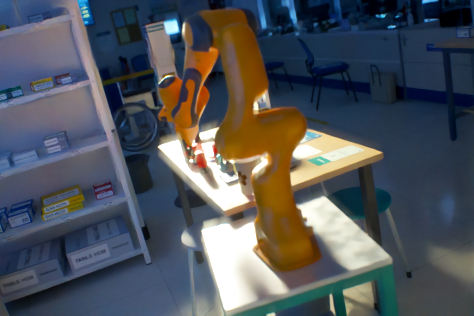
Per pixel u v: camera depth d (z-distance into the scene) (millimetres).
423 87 4836
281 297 1116
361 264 1151
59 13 2761
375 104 5300
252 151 1203
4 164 2543
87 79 2571
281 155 1213
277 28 8538
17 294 2639
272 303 1117
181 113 1562
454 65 4344
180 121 1581
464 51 3332
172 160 2265
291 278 1160
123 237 2811
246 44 1192
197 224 2217
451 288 2047
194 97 1509
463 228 2484
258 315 1118
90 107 2935
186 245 2053
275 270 1201
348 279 1142
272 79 8466
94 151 2999
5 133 2789
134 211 2787
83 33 2833
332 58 6326
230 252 1352
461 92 4364
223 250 1372
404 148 3802
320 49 6545
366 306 2075
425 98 4858
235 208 1567
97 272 2946
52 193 2861
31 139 2849
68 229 3041
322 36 6346
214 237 1464
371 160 1728
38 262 2681
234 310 1100
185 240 2089
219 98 7922
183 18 10367
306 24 6871
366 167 1770
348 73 5537
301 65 7178
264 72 1216
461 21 6213
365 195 1810
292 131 1202
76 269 2747
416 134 4055
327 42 6322
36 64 2774
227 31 1202
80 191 2773
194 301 2182
